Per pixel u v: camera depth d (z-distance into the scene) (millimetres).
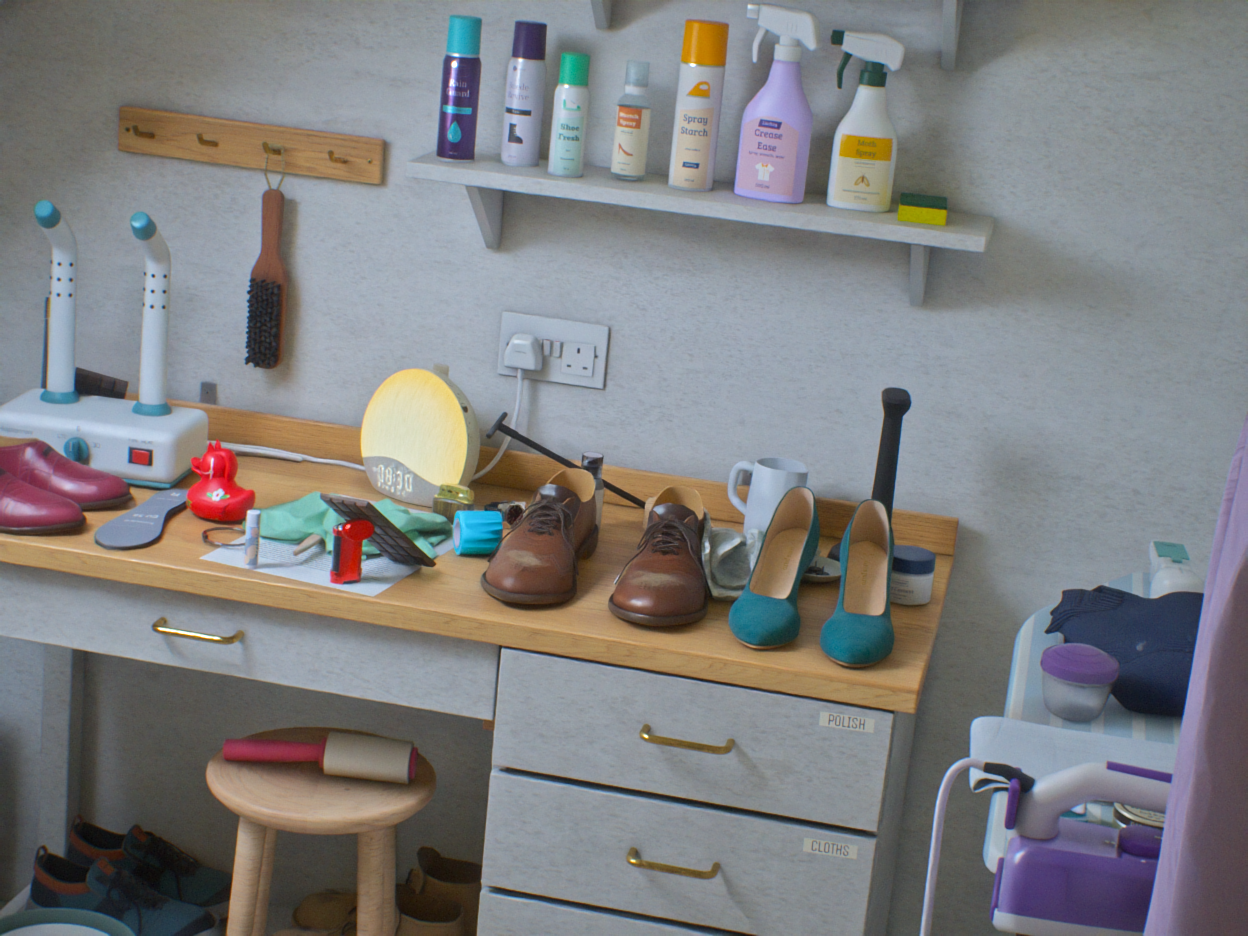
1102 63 2802
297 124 3033
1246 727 1301
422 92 2988
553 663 2560
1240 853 1313
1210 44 2771
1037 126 2837
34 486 2799
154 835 3263
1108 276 2863
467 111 2855
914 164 2879
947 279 2906
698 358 2998
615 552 2839
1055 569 2968
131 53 3057
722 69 2805
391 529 2612
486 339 3052
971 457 2955
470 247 3025
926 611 2735
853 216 2763
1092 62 2805
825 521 2984
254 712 3259
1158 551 2786
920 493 2981
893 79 2859
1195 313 2852
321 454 3107
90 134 3097
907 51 2847
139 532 2706
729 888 2583
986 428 2942
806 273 2941
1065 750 2259
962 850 3089
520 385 3033
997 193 2867
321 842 3287
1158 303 2859
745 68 2894
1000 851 2032
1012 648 3006
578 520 2749
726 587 2713
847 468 2993
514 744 2594
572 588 2657
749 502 2916
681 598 2588
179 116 3048
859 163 2793
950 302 2912
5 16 3081
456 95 2846
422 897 3081
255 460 3073
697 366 3001
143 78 3062
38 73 3091
